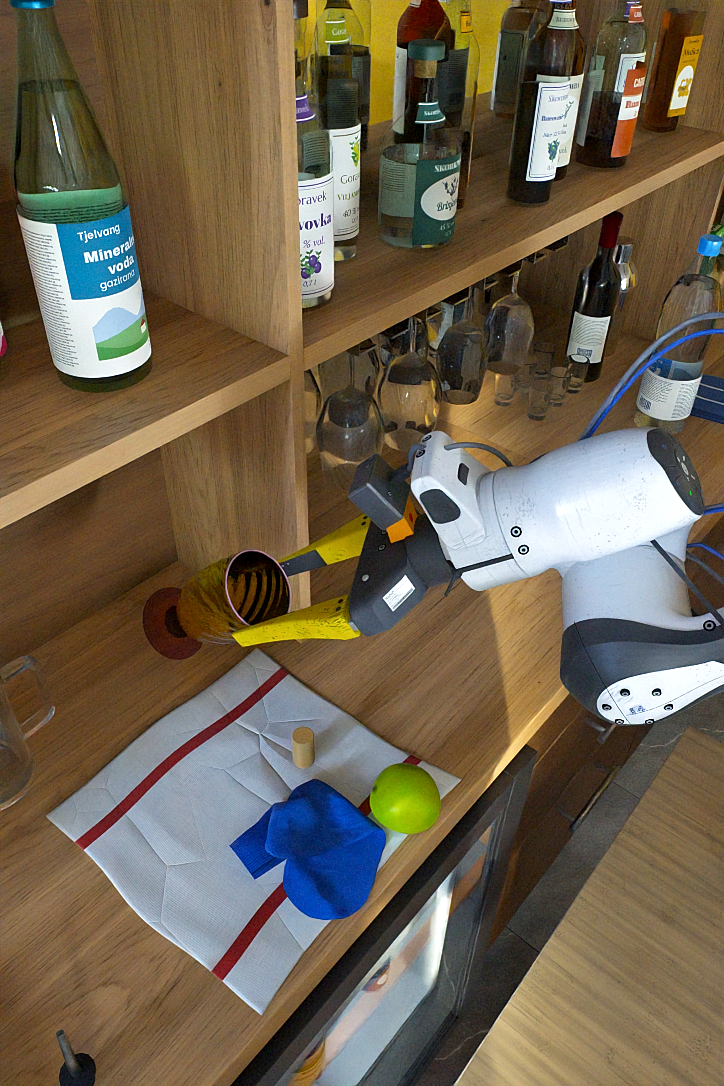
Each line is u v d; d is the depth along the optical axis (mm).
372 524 725
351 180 900
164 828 848
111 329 693
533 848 1443
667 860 1050
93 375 712
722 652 564
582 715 1269
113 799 873
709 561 1546
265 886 805
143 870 814
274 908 789
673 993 929
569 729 1240
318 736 940
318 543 771
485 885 1118
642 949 965
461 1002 1369
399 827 817
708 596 1727
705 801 1116
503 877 1168
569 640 617
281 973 743
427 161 920
